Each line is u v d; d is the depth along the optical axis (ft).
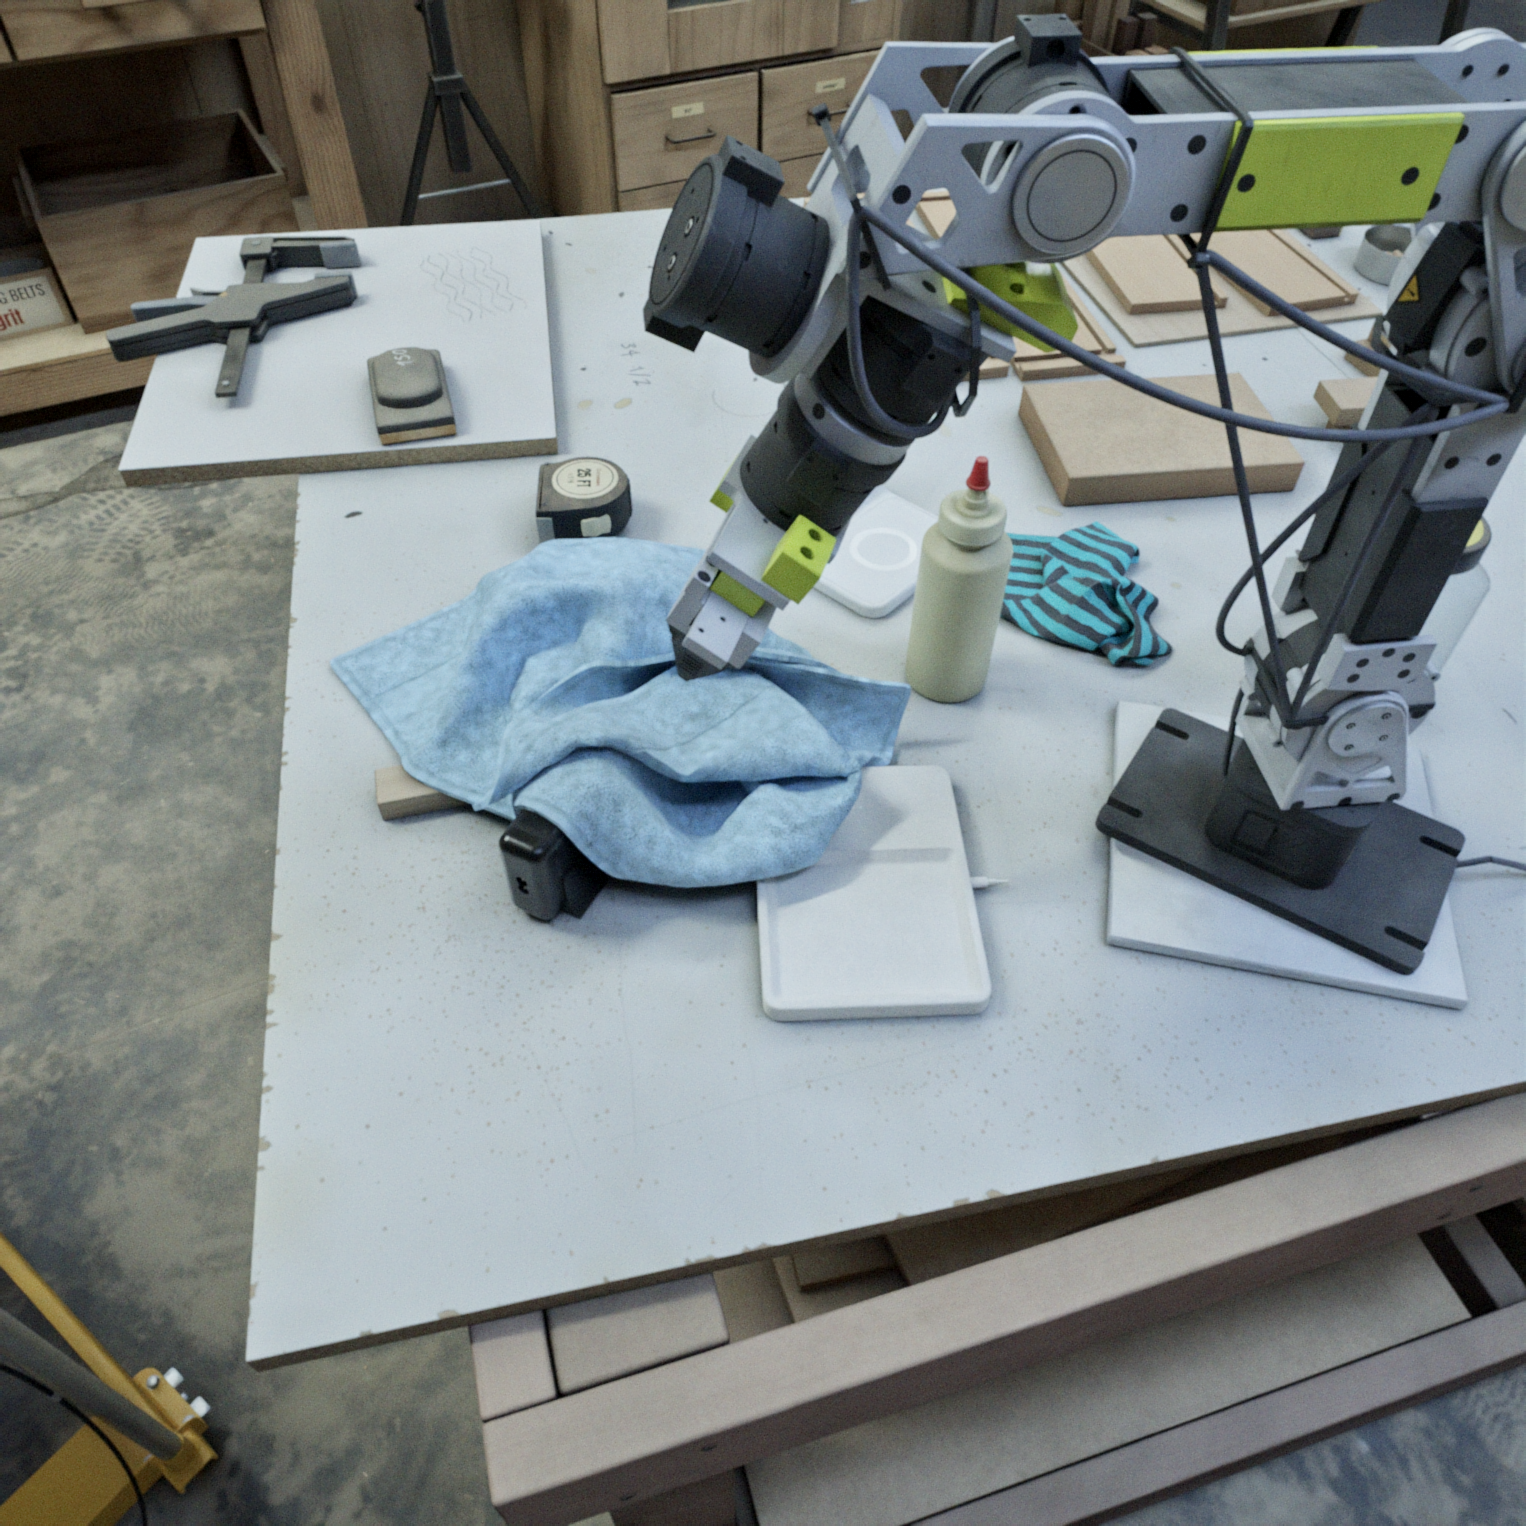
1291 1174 2.238
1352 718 2.166
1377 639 2.064
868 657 3.054
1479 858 2.573
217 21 6.495
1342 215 1.471
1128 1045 2.340
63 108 8.095
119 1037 4.994
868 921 2.488
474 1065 2.289
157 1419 3.621
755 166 1.437
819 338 1.513
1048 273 1.598
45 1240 4.442
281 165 7.810
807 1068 2.296
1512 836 2.701
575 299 4.245
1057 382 3.934
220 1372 4.156
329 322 3.991
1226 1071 2.306
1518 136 1.423
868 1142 2.200
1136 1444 3.337
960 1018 2.373
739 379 3.915
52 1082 4.857
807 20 8.048
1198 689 2.996
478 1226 2.088
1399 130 1.402
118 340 3.752
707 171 1.478
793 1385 1.985
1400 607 1.992
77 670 6.419
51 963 5.223
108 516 7.300
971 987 2.384
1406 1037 2.361
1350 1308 3.587
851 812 2.650
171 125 8.074
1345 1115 2.250
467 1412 4.086
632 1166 2.163
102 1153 4.665
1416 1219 2.354
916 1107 2.247
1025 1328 2.055
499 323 4.004
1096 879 2.603
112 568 6.979
